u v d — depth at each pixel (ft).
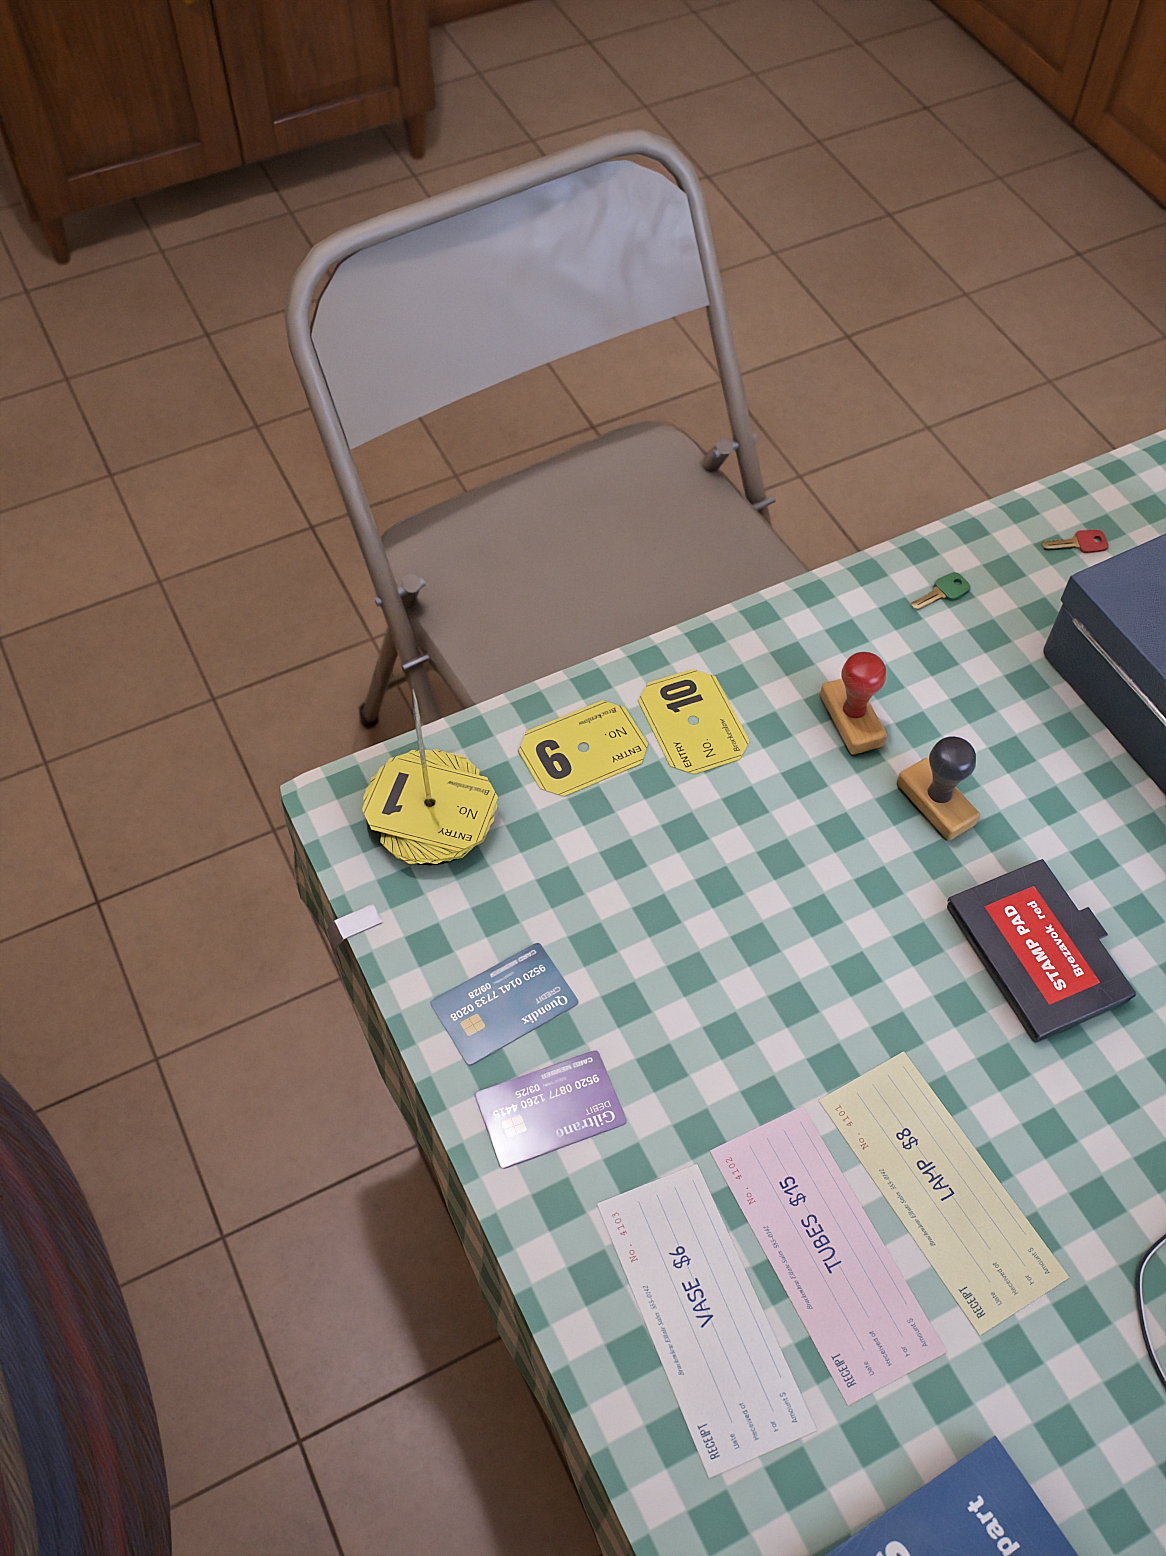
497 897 3.451
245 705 6.603
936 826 3.536
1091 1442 2.830
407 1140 5.541
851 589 3.957
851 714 3.649
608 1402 2.862
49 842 6.218
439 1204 5.413
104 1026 5.776
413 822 3.479
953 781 3.407
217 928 6.008
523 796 3.600
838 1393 2.874
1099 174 8.695
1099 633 3.589
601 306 4.868
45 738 6.499
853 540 7.154
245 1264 5.293
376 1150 5.520
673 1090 3.201
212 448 7.449
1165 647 3.487
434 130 8.872
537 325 4.809
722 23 9.501
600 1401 2.863
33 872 6.140
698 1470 2.799
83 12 7.103
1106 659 3.585
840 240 8.355
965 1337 2.932
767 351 7.862
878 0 9.657
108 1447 4.946
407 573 5.073
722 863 3.504
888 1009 3.307
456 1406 5.044
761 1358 2.906
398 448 7.459
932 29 9.484
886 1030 3.280
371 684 6.044
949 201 8.550
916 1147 3.136
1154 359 7.852
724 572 5.086
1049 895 3.411
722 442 5.205
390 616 4.849
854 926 3.417
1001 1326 2.943
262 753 6.466
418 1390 5.070
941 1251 3.020
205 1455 4.956
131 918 6.030
